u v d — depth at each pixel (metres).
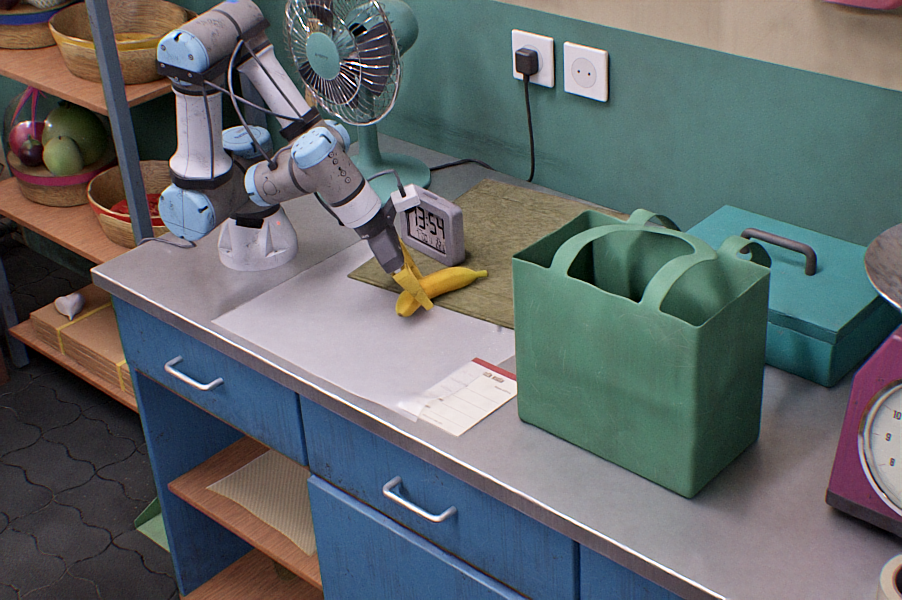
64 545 2.747
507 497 1.578
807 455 1.583
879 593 1.329
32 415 3.168
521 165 2.320
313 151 1.755
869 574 1.403
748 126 1.952
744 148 1.973
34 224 2.939
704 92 1.981
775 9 1.840
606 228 1.580
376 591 1.912
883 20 1.735
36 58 2.762
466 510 1.676
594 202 2.234
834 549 1.440
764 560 1.433
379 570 1.880
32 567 2.694
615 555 1.481
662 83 2.029
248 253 2.056
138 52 2.502
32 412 3.179
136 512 2.825
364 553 1.889
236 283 2.040
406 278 1.844
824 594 1.382
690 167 2.059
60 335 3.136
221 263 2.099
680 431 1.492
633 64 2.053
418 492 1.737
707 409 1.480
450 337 1.864
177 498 2.380
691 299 1.589
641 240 1.619
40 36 2.794
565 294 1.526
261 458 2.394
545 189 2.250
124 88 2.465
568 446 1.630
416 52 2.387
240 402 1.976
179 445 2.343
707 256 1.511
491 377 1.766
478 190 2.255
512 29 2.199
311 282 2.026
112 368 3.013
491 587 1.699
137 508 2.837
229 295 2.009
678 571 1.427
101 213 2.763
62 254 3.786
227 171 1.907
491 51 2.254
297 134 1.895
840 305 1.701
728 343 1.475
